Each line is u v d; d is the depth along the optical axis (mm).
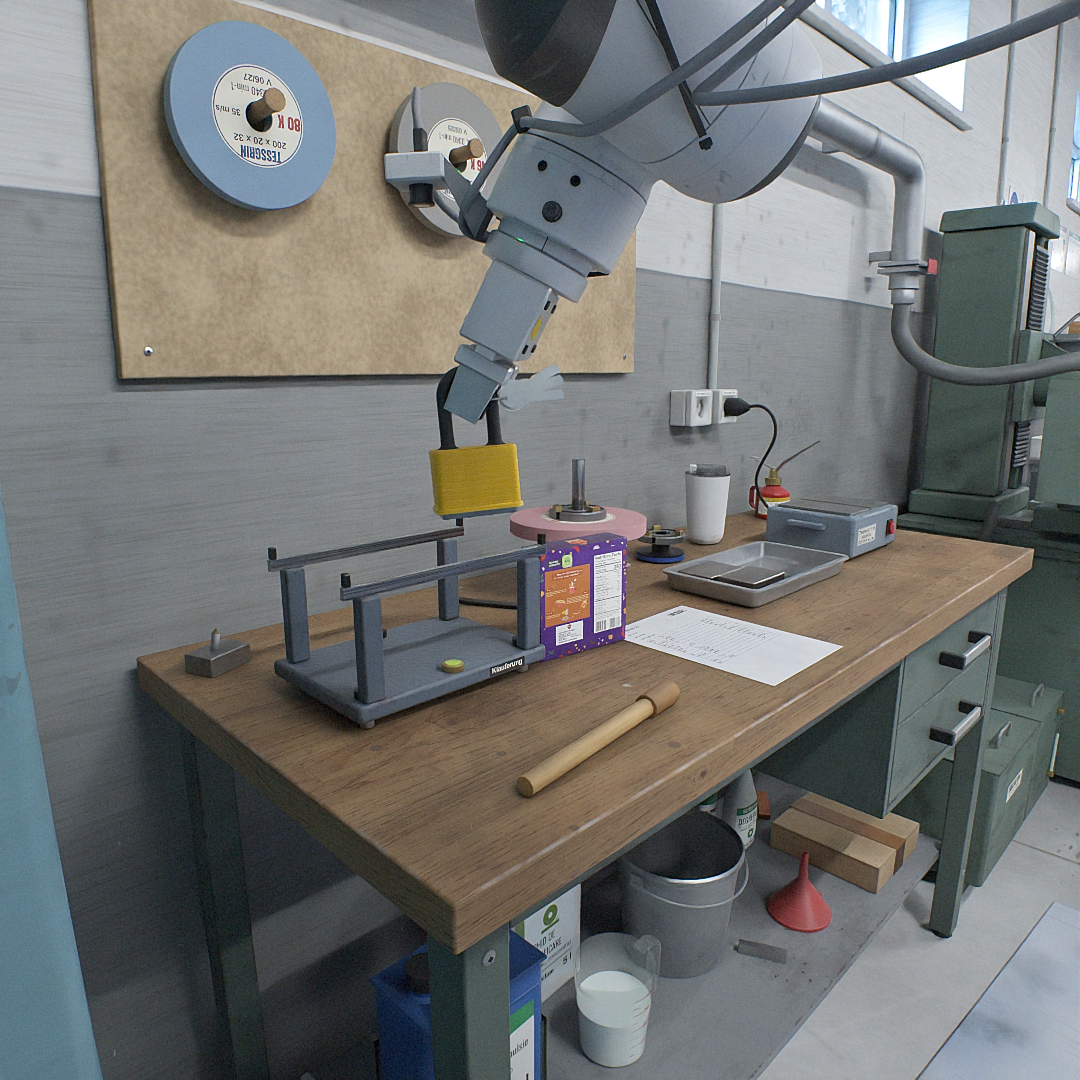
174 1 815
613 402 1462
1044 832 1972
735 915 1403
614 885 1490
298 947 1144
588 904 1436
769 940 1338
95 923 926
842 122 1649
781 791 1824
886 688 1104
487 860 525
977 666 1386
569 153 427
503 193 448
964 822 1536
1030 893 1737
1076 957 500
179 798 981
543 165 431
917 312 2448
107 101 787
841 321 2077
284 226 945
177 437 914
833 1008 1428
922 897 1735
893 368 2373
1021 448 2395
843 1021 1398
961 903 1711
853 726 1149
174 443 912
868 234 2120
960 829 1543
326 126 921
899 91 2137
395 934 1277
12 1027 152
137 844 950
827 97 1858
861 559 1361
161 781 961
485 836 553
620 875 1285
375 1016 1273
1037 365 1960
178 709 811
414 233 1078
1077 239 3834
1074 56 3390
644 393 1524
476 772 642
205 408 932
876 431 2350
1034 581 2158
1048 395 1820
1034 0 2888
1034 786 1952
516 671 859
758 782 1865
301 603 793
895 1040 1352
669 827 1397
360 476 1100
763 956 1293
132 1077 985
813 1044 1349
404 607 1089
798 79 355
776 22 303
